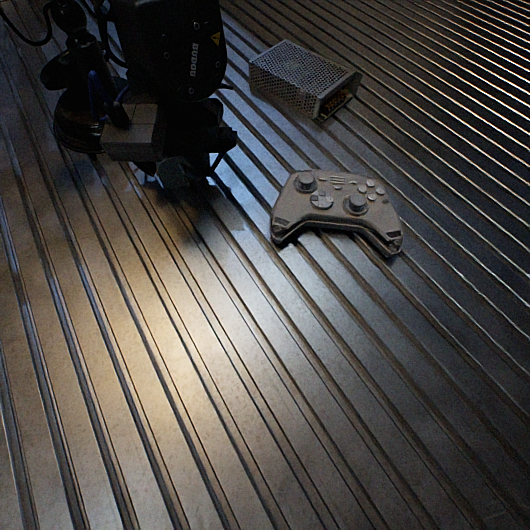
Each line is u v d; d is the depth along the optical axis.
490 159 0.416
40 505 0.223
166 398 0.260
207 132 0.278
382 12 0.634
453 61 0.537
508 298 0.310
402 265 0.328
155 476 0.233
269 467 0.236
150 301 0.305
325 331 0.291
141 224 0.352
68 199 0.370
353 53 0.548
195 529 0.217
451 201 0.374
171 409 0.256
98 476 0.232
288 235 0.325
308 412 0.266
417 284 0.317
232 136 0.323
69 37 0.319
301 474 0.244
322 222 0.332
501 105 0.479
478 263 0.333
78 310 0.299
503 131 0.442
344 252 0.336
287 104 0.468
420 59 0.540
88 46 0.324
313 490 0.238
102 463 0.237
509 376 0.272
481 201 0.375
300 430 0.249
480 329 0.295
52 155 0.409
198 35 0.202
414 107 0.475
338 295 0.322
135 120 0.221
